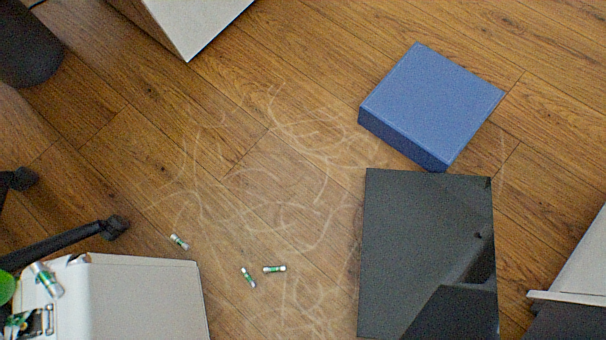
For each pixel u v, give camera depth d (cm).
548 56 85.8
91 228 71.0
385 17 92.7
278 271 74.1
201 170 82.5
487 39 88.5
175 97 89.4
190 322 63.0
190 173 82.5
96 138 87.2
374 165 80.0
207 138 85.1
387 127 74.2
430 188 69.4
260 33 93.9
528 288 69.8
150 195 81.4
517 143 79.4
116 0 84.6
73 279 39.2
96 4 101.1
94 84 92.3
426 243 66.1
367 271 65.2
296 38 92.6
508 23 89.6
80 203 82.0
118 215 78.2
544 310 60.5
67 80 93.3
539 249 71.9
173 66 92.4
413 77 76.1
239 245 76.4
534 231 73.1
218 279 74.4
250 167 81.9
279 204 78.7
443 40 89.3
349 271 73.1
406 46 89.5
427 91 74.8
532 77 84.3
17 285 39.4
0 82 94.6
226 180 81.3
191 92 89.5
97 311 40.3
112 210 80.9
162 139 85.8
